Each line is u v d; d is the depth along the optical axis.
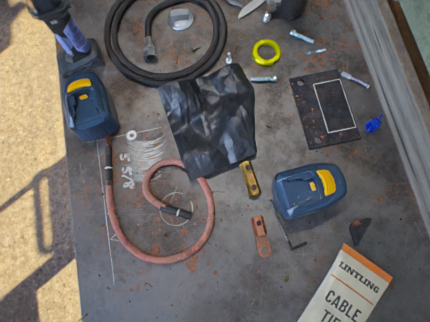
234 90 0.698
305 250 0.624
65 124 0.697
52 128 1.619
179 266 0.621
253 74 0.717
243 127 0.652
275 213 0.637
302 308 0.599
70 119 0.616
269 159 0.669
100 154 0.679
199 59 0.729
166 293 0.610
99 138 0.669
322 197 0.575
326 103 0.690
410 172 0.643
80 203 0.654
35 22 1.773
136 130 0.690
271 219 0.639
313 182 0.593
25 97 1.664
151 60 0.724
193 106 0.684
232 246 0.628
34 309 1.414
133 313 0.602
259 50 0.732
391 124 0.673
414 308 0.595
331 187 0.580
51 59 1.715
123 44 0.742
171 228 0.639
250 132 0.656
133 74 0.708
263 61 0.714
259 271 0.616
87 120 0.623
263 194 0.652
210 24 0.751
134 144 0.682
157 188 0.659
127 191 0.658
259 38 0.739
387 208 0.640
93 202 0.654
